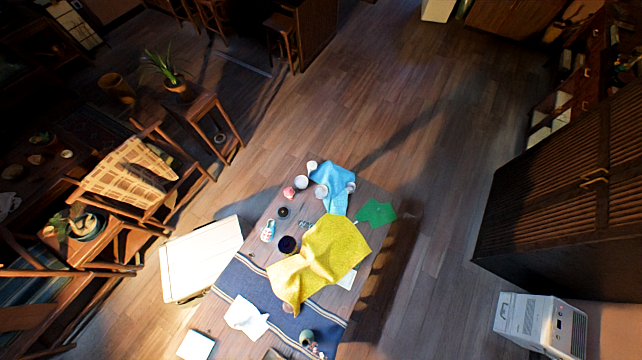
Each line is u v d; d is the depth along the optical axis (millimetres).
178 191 2238
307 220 1390
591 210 1151
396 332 1767
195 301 1756
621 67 1820
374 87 2897
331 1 2770
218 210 2162
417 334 1764
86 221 1446
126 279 1892
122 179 1394
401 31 3408
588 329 1453
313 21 2623
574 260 1259
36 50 2764
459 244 2066
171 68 1512
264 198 2223
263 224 1374
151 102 2722
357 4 3694
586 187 1229
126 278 1895
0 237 1659
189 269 1512
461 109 2764
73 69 2936
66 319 1764
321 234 1350
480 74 3037
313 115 2682
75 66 2961
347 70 3023
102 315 1780
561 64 2744
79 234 1436
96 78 2876
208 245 1571
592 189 1200
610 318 1375
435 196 2265
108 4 3137
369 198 1460
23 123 2555
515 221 1667
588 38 3019
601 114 1386
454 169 2402
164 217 2123
